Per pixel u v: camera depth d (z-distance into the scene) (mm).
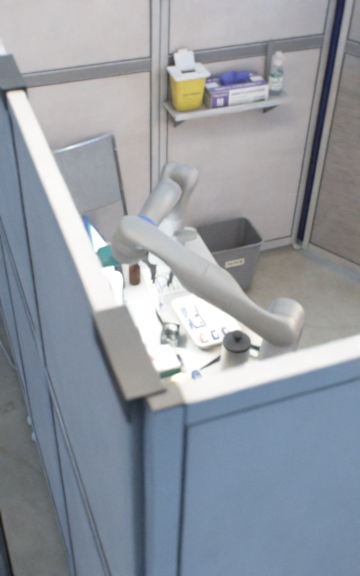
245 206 3357
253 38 2811
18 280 1748
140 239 1712
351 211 3291
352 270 3460
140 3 2567
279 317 1702
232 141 3092
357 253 3394
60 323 1107
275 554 927
